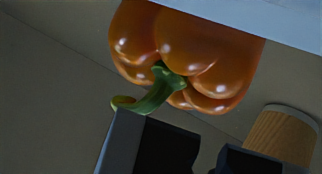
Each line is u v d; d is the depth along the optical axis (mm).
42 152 648
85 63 677
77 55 677
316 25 207
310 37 215
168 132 117
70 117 662
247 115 631
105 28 596
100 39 623
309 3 198
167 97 386
